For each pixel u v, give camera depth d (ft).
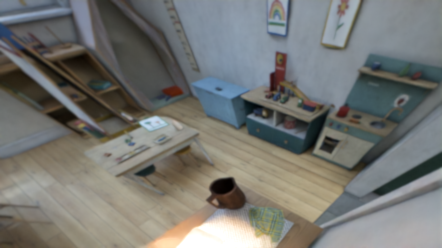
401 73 3.115
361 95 3.946
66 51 4.751
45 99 5.589
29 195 5.125
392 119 4.025
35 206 4.825
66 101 3.445
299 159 5.852
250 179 5.402
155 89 7.600
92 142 6.370
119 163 3.636
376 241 0.743
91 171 5.615
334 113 4.254
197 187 5.248
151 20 5.592
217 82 5.838
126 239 4.390
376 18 2.869
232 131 6.665
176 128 4.154
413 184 0.814
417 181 0.845
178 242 1.837
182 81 7.314
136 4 5.369
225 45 4.882
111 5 5.177
